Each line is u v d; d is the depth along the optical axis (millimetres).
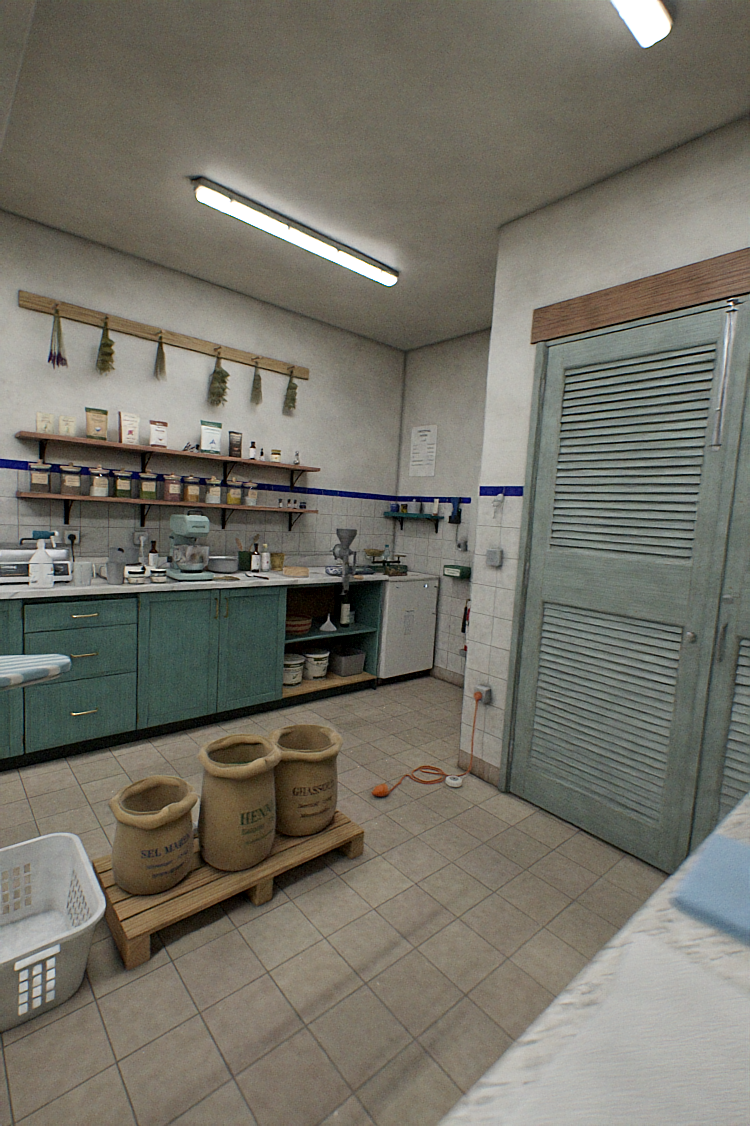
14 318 2733
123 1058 1242
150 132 2027
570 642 2308
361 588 4046
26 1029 1294
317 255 2923
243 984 1452
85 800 2286
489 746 2643
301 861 1838
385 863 1990
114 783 2436
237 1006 1387
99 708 2663
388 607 3916
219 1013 1364
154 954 1531
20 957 1245
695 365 1923
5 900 1699
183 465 3392
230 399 3549
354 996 1435
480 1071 1260
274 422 3785
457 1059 1284
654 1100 387
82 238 2890
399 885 1876
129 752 2744
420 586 4119
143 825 1567
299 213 2520
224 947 1569
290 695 3454
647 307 2015
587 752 2265
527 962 1581
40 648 2462
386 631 3932
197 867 1762
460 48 1585
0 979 1242
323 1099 1179
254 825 1741
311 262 3010
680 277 1926
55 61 1722
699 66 1598
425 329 3974
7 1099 1142
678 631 1977
